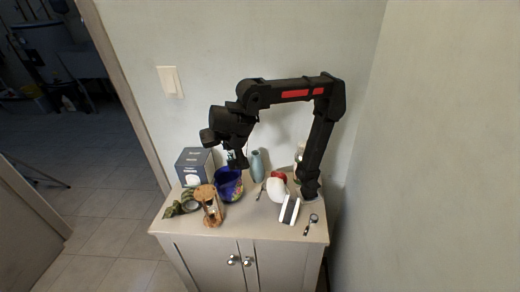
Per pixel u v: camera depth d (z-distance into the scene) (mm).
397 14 535
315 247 752
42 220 1480
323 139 696
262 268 889
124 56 741
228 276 959
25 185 1379
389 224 545
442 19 374
